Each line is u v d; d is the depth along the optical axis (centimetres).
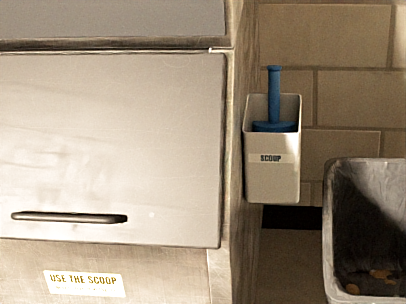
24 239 123.3
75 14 121.4
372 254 174.0
